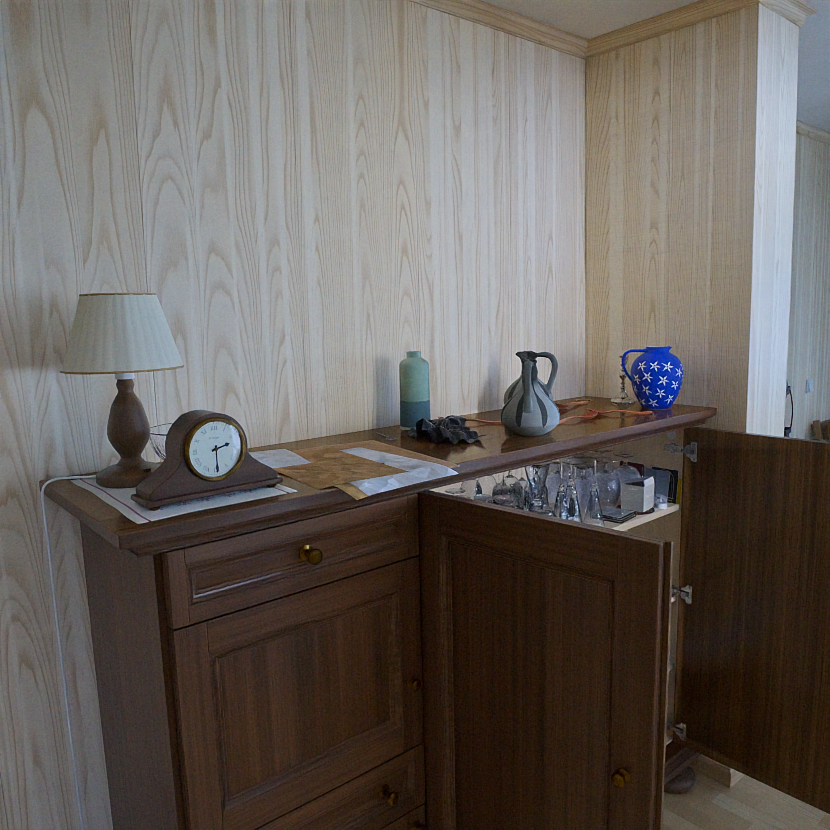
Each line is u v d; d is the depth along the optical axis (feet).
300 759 4.635
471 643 4.926
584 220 8.542
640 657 3.972
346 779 4.850
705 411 7.369
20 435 4.834
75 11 4.796
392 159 6.636
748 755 7.276
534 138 7.851
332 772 4.766
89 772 5.336
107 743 5.216
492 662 4.810
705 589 7.465
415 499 5.018
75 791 5.280
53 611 5.073
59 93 4.786
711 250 7.407
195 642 4.042
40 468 4.935
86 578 5.109
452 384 7.392
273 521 4.275
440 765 5.239
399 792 5.231
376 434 6.418
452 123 7.067
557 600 4.374
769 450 6.790
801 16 7.262
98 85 4.940
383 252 6.669
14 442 4.814
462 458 5.286
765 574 6.948
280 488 4.503
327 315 6.338
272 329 6.001
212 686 4.137
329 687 4.734
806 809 7.455
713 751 7.584
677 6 7.202
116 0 4.958
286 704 4.526
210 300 5.626
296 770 4.606
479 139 7.321
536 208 7.974
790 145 7.432
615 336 8.418
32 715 5.039
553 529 4.286
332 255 6.313
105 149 5.013
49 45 4.716
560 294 8.377
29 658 4.994
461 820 5.210
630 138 7.971
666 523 7.795
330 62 6.116
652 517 7.317
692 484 7.454
